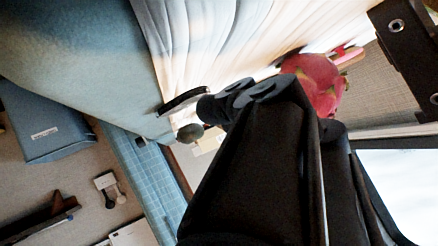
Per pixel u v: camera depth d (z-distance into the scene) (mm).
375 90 719
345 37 329
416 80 215
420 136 657
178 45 121
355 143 895
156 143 1573
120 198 1525
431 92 210
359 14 232
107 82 138
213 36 128
